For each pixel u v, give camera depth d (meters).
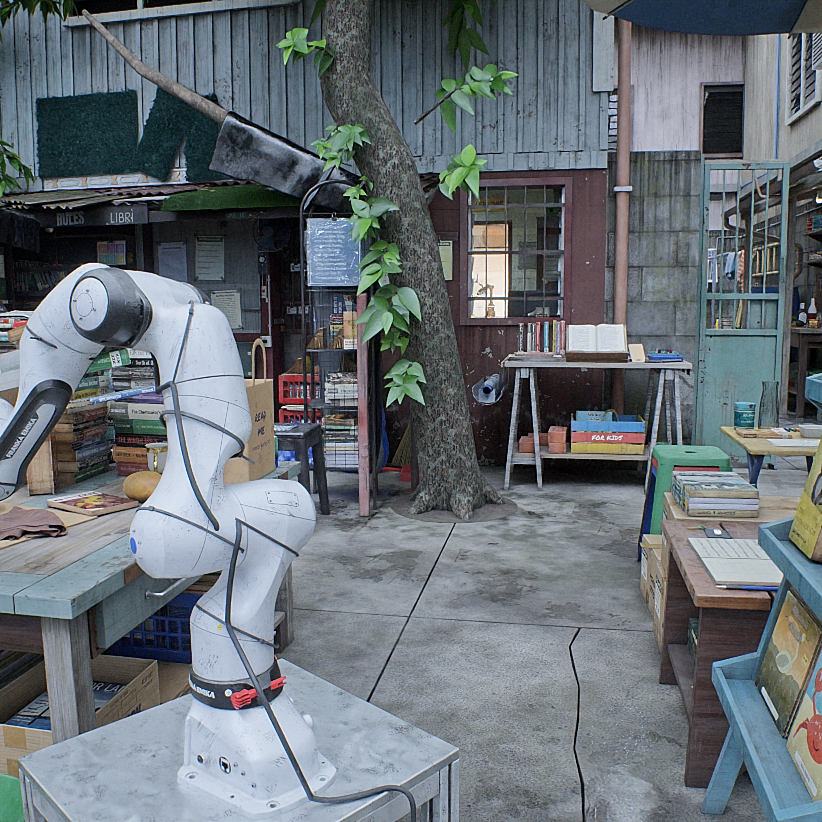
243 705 0.989
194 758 1.030
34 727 1.523
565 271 4.798
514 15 4.645
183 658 1.966
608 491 4.334
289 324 5.383
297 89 4.947
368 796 0.989
